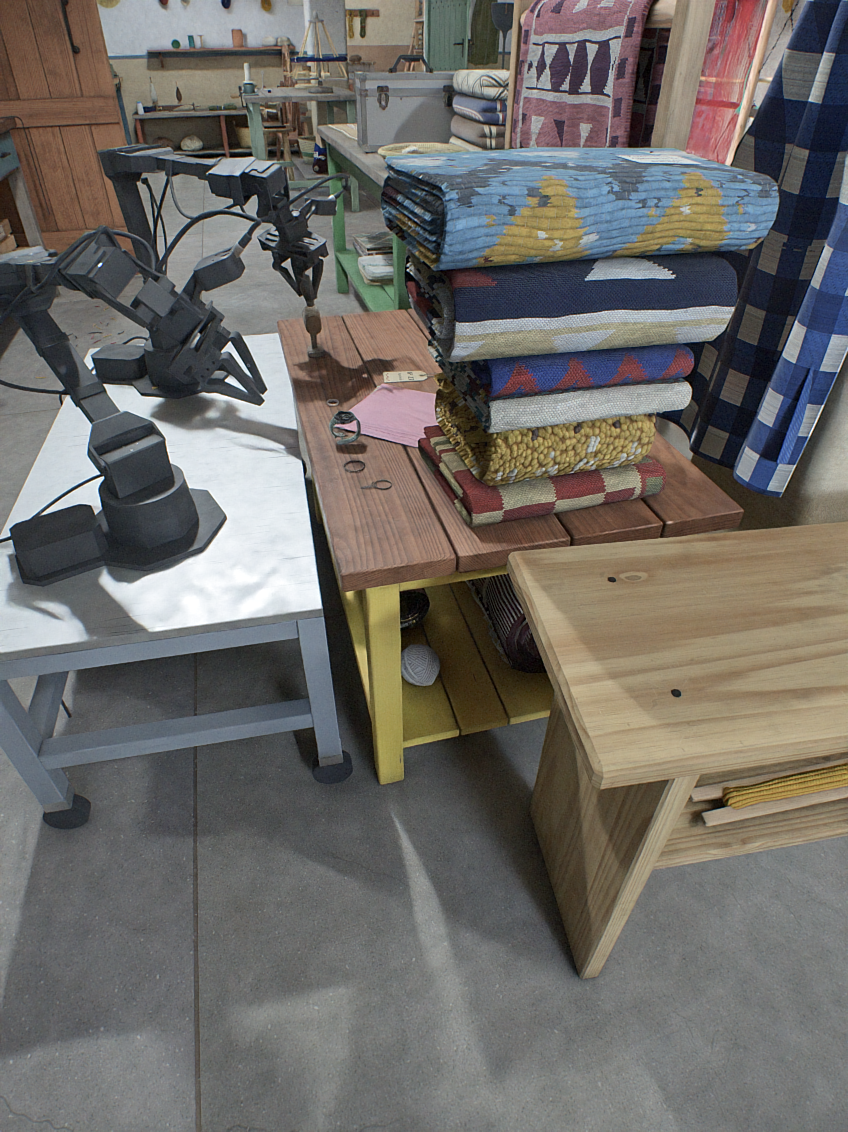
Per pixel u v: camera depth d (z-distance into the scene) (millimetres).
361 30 10586
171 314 743
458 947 939
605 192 619
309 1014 871
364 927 960
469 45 6305
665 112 841
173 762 1178
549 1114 785
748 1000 881
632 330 703
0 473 1947
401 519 866
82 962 917
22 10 2750
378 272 2672
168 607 873
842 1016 863
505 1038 850
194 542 968
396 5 10554
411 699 1153
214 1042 843
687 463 982
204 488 1099
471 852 1050
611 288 670
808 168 795
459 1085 809
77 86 2958
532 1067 824
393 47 10913
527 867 1031
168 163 1116
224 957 925
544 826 1018
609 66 932
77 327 2925
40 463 1163
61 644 820
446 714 1128
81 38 2850
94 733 976
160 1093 799
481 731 1234
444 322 673
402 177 681
